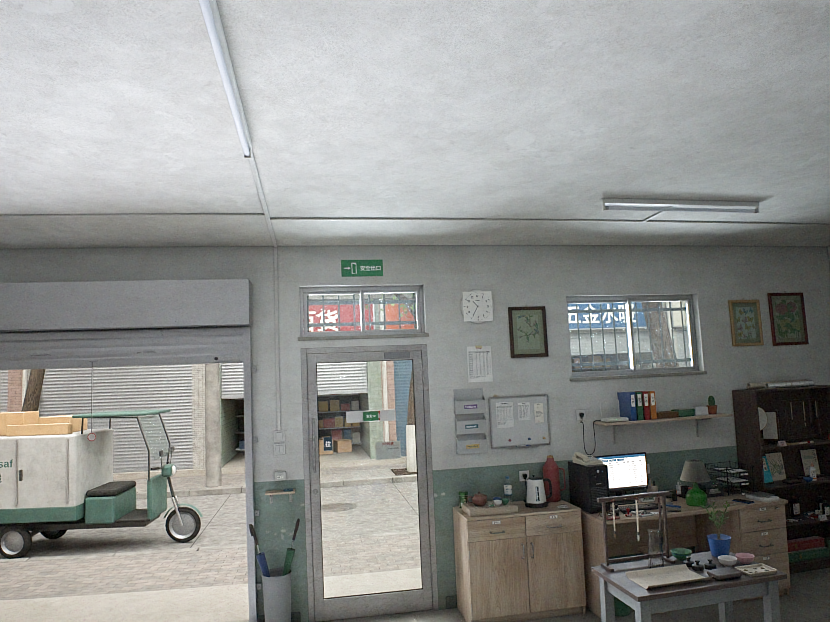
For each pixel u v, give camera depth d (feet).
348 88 7.231
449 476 15.375
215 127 8.128
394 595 14.790
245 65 6.572
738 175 11.096
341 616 14.508
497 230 14.712
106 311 13.642
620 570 10.055
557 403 16.124
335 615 14.486
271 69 6.690
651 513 13.897
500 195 11.855
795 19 5.997
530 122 8.444
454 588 15.058
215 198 11.216
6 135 7.929
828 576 15.387
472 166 10.147
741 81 7.361
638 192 11.989
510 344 16.054
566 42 6.386
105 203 11.142
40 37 5.760
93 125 7.823
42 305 13.404
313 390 15.041
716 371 17.095
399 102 7.667
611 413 16.366
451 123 8.378
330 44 6.247
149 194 10.774
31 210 11.289
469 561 13.754
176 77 6.736
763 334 17.523
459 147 9.277
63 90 6.843
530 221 13.796
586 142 9.259
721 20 6.014
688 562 10.012
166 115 7.676
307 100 7.489
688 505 14.659
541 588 13.974
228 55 6.240
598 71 7.041
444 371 15.681
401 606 14.788
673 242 16.915
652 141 9.298
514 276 16.334
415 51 6.463
